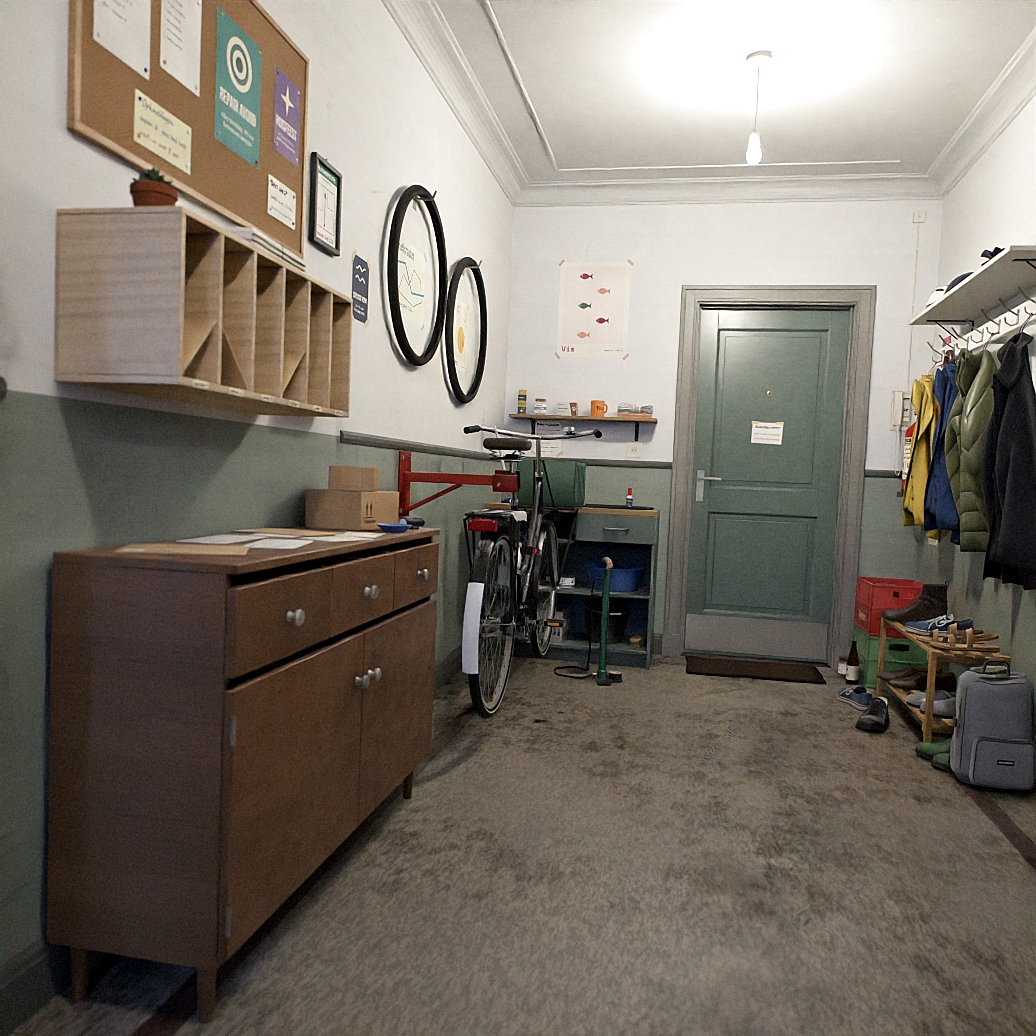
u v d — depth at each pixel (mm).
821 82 3713
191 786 1539
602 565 5138
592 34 3396
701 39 3398
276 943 1866
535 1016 1652
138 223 1531
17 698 1536
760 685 4501
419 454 3719
